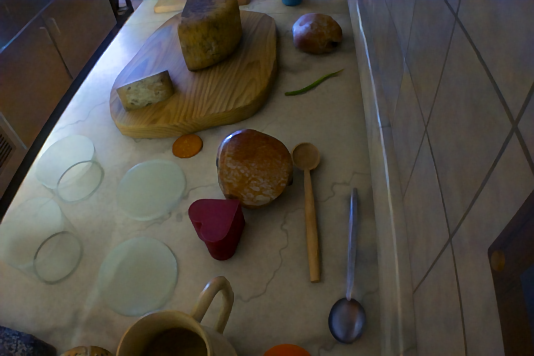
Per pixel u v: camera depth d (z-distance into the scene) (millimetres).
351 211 456
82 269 452
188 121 569
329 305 396
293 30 711
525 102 133
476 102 186
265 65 639
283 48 723
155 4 902
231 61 658
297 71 668
